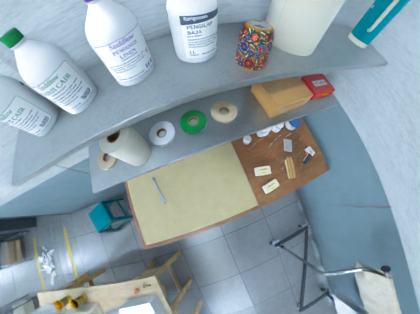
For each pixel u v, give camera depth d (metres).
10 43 0.094
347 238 1.041
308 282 1.453
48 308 0.673
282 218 1.725
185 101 0.270
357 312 0.614
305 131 1.129
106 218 1.303
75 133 0.241
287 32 0.254
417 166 0.421
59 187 0.839
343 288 1.130
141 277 0.934
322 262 1.521
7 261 1.114
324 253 1.454
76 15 0.177
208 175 1.029
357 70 0.585
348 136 0.837
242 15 0.328
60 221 1.662
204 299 1.438
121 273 1.505
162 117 0.630
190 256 1.607
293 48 0.284
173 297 1.438
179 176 1.027
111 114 0.250
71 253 1.532
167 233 0.919
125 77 0.240
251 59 0.248
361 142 0.743
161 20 0.278
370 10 0.245
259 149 1.083
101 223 1.286
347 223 1.024
